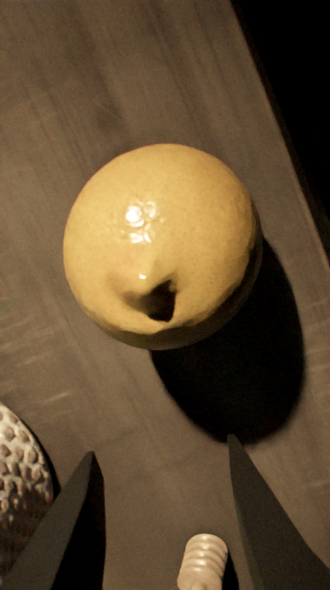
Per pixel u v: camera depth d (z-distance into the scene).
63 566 0.126
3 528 0.265
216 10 0.213
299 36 0.870
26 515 0.288
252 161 0.238
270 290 0.262
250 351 0.275
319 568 0.119
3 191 0.250
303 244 0.252
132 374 0.285
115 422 0.297
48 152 0.241
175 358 0.279
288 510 0.312
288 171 0.239
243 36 0.218
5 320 0.277
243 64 0.222
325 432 0.291
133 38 0.220
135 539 0.328
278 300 0.264
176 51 0.221
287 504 0.311
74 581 0.132
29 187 0.249
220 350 0.276
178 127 0.234
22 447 0.291
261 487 0.137
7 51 0.224
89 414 0.296
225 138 0.235
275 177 0.240
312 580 0.117
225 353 0.277
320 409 0.285
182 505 0.315
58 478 0.315
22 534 0.285
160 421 0.295
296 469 0.301
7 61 0.226
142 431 0.298
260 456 0.299
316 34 0.866
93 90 0.229
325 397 0.282
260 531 0.127
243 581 0.335
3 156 0.243
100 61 0.224
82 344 0.280
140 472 0.308
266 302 0.264
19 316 0.276
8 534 0.270
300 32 0.867
